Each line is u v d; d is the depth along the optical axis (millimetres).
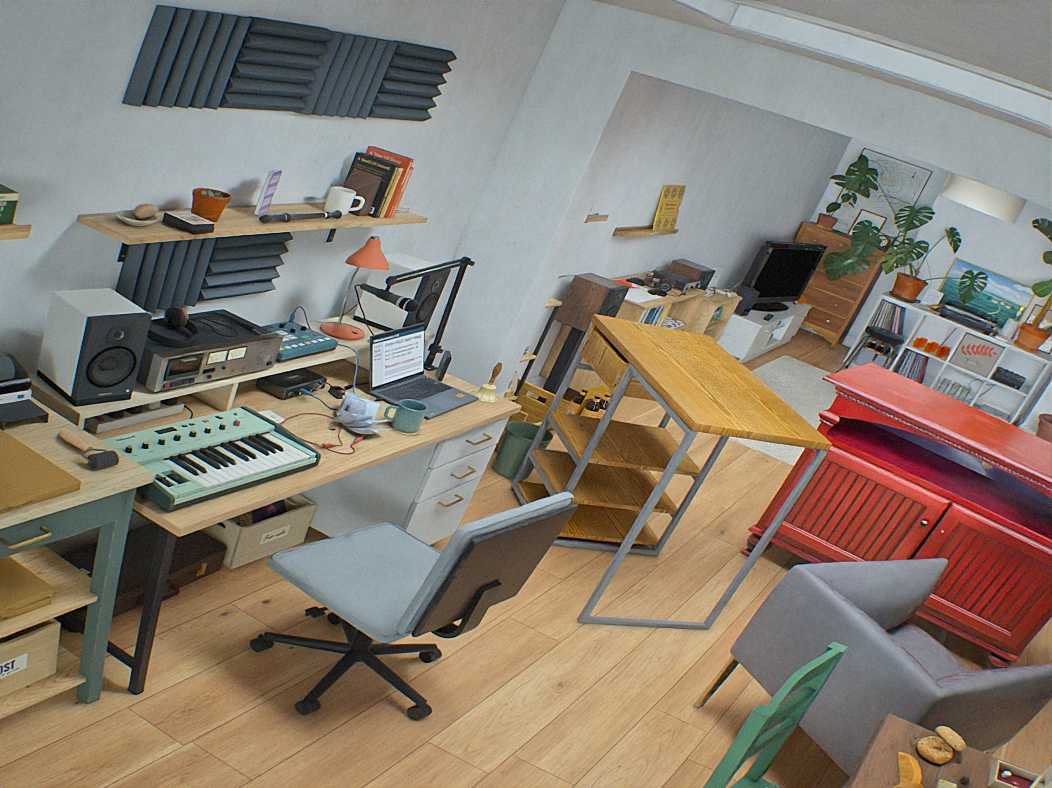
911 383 4203
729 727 3069
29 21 1855
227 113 2535
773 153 6707
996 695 2481
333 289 3443
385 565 2744
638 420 5578
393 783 2449
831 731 2607
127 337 2289
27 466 1915
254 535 3201
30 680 2237
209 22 2248
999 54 1417
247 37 2386
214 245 2788
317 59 2651
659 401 3348
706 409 3256
